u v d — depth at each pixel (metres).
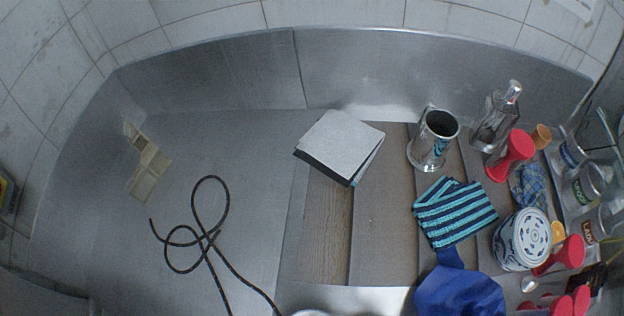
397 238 0.422
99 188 0.490
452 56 0.431
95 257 0.400
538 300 0.273
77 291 0.302
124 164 0.594
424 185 0.480
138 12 0.381
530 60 0.371
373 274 0.387
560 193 0.399
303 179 0.517
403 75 0.502
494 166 0.455
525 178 0.425
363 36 0.431
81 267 0.347
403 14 0.394
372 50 0.457
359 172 0.501
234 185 0.522
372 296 0.364
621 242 0.481
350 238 0.432
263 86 0.579
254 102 0.634
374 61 0.481
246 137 0.602
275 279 0.396
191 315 0.345
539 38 0.332
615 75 0.228
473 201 0.424
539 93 0.440
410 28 0.408
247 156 0.566
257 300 0.372
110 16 0.366
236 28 0.454
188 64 0.518
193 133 0.632
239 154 0.572
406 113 0.603
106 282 0.361
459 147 0.525
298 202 0.487
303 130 0.597
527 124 0.547
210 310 0.356
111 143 0.549
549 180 0.432
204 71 0.539
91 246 0.415
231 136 0.609
